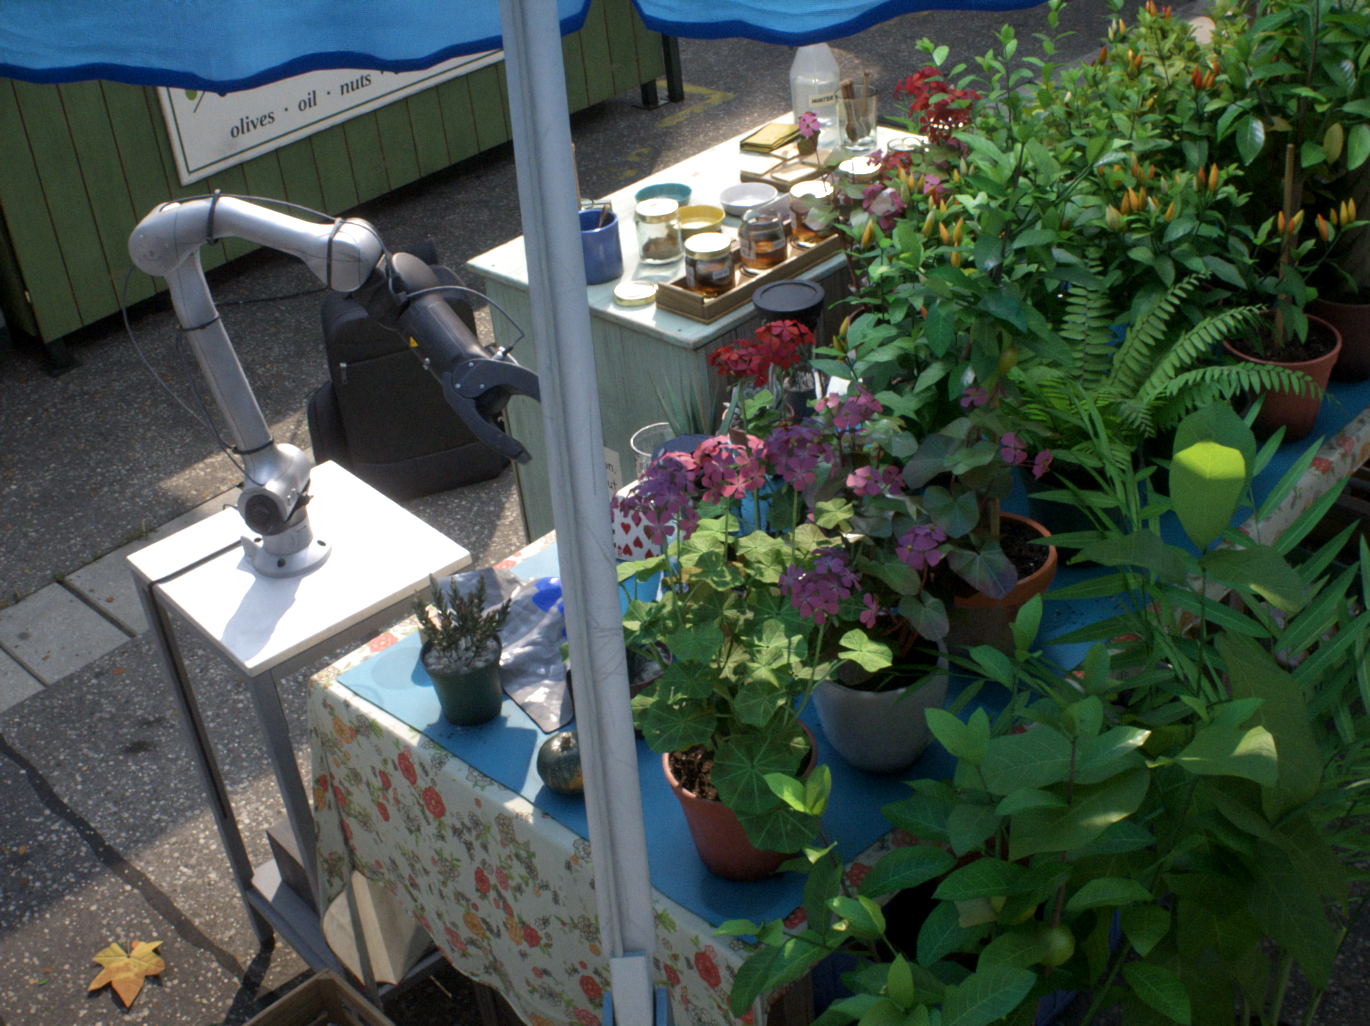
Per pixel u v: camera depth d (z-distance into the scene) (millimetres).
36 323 4805
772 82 5837
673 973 1645
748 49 6176
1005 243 1557
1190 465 1345
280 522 2125
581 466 855
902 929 2541
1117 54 2309
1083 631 1726
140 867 2838
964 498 1549
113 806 2979
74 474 4021
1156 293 1923
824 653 1587
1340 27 1929
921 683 1563
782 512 1830
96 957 2655
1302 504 2104
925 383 1763
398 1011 2516
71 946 2693
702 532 1579
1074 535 1700
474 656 1846
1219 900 1461
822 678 1423
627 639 1479
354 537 2243
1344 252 2228
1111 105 2142
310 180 4857
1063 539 1691
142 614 3490
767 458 1445
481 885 1856
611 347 2513
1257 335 2174
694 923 1597
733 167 2891
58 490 3964
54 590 3602
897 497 1655
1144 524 2063
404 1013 2511
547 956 1789
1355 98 2139
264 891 2541
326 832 2111
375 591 2132
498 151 5544
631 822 875
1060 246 2069
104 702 3242
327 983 2105
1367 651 1797
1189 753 1271
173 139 4491
